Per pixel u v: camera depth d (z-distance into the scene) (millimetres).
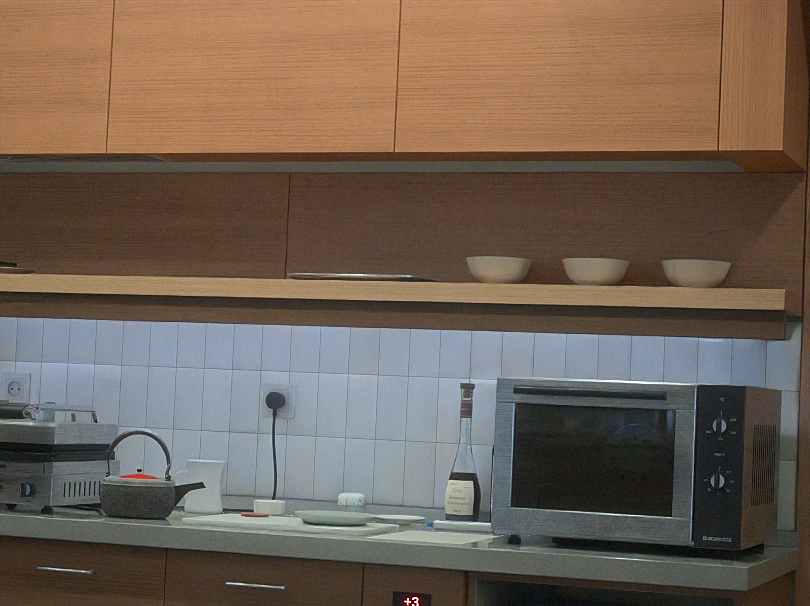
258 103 4202
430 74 4067
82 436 4192
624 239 4245
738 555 3757
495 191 4356
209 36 4254
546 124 3972
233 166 4601
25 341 4755
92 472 4230
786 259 4120
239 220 4573
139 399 4636
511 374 4317
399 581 3722
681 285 4035
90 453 4236
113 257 4683
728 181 4174
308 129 4157
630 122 3910
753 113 3825
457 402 4357
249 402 4535
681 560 3562
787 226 4123
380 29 4114
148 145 4289
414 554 3694
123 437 4117
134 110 4307
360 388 4440
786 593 3999
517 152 4004
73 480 4151
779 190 4134
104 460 4293
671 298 3948
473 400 4344
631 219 4243
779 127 3805
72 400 4699
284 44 4189
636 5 3922
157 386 4621
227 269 4575
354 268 4463
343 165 4502
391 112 4092
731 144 3836
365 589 3745
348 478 4436
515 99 3998
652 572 3532
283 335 4516
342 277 4234
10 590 4017
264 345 4533
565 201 4298
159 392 4618
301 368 4497
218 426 4559
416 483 4378
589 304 4007
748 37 3838
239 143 4211
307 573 3789
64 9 4386
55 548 3987
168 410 4607
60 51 4383
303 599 3789
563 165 4317
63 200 4742
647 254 4225
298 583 3794
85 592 3956
